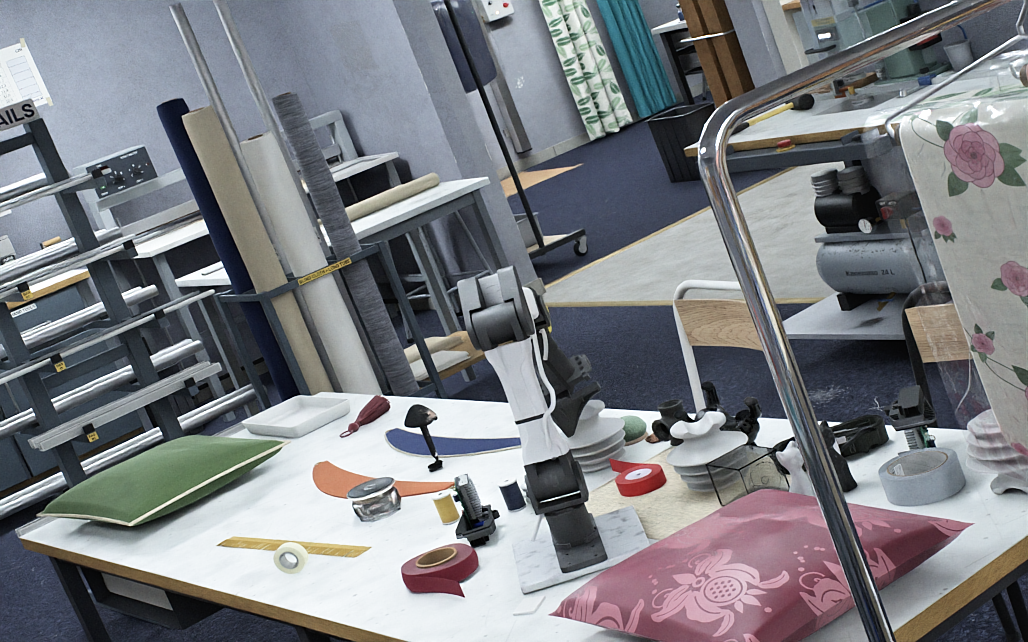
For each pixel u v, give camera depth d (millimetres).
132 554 3424
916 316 3340
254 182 5675
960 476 2457
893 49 1693
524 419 2644
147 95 8003
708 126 1571
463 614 2589
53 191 5076
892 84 5381
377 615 2695
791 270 7024
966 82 5120
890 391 5243
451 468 3310
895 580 2242
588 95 12036
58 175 5328
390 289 8706
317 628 2792
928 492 2436
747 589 2139
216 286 6323
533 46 12088
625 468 2955
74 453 5338
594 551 2602
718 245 7875
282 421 4067
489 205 7903
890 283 5450
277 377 5706
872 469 2634
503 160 11927
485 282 2720
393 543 2997
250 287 5630
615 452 3009
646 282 7619
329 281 5610
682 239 8238
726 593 2151
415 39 7701
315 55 8305
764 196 8602
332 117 8219
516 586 2630
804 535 2219
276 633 4903
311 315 5643
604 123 12197
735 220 1574
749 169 5273
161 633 5204
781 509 2326
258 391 5758
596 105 12183
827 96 5602
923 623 2138
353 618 2715
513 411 2651
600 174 10816
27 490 5517
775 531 2247
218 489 3685
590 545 2631
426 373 6308
